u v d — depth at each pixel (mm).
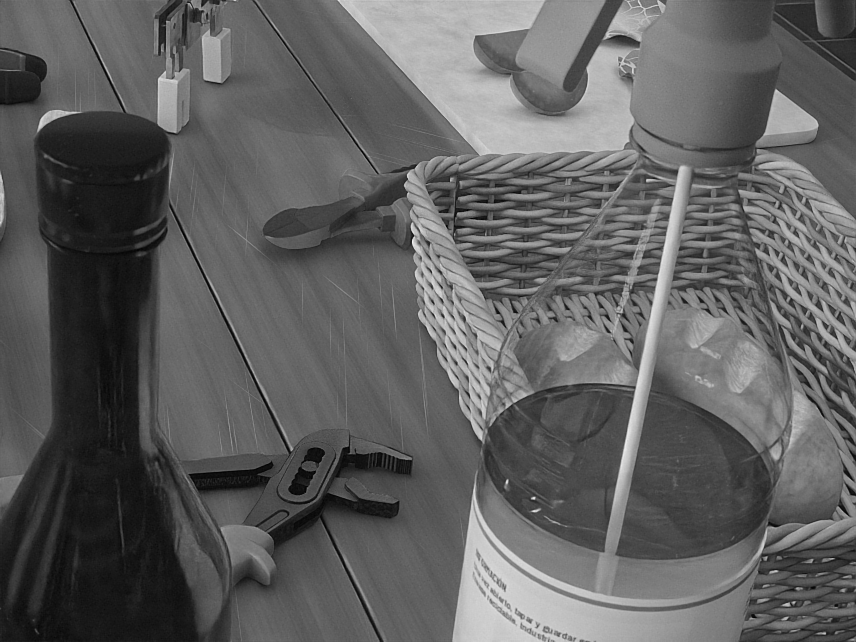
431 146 1109
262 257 963
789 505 765
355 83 1185
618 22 1291
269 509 745
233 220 997
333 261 966
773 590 667
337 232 973
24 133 1069
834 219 884
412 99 1171
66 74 1152
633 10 1312
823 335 888
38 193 407
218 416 825
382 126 1129
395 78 1199
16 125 1077
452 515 776
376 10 1279
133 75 1161
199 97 1140
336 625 705
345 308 923
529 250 933
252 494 775
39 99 1114
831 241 889
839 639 702
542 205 923
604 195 927
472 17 1286
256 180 1044
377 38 1247
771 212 945
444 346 869
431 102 1168
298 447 785
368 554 746
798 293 987
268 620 703
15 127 1075
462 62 1208
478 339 775
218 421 821
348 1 1295
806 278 1004
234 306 914
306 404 841
